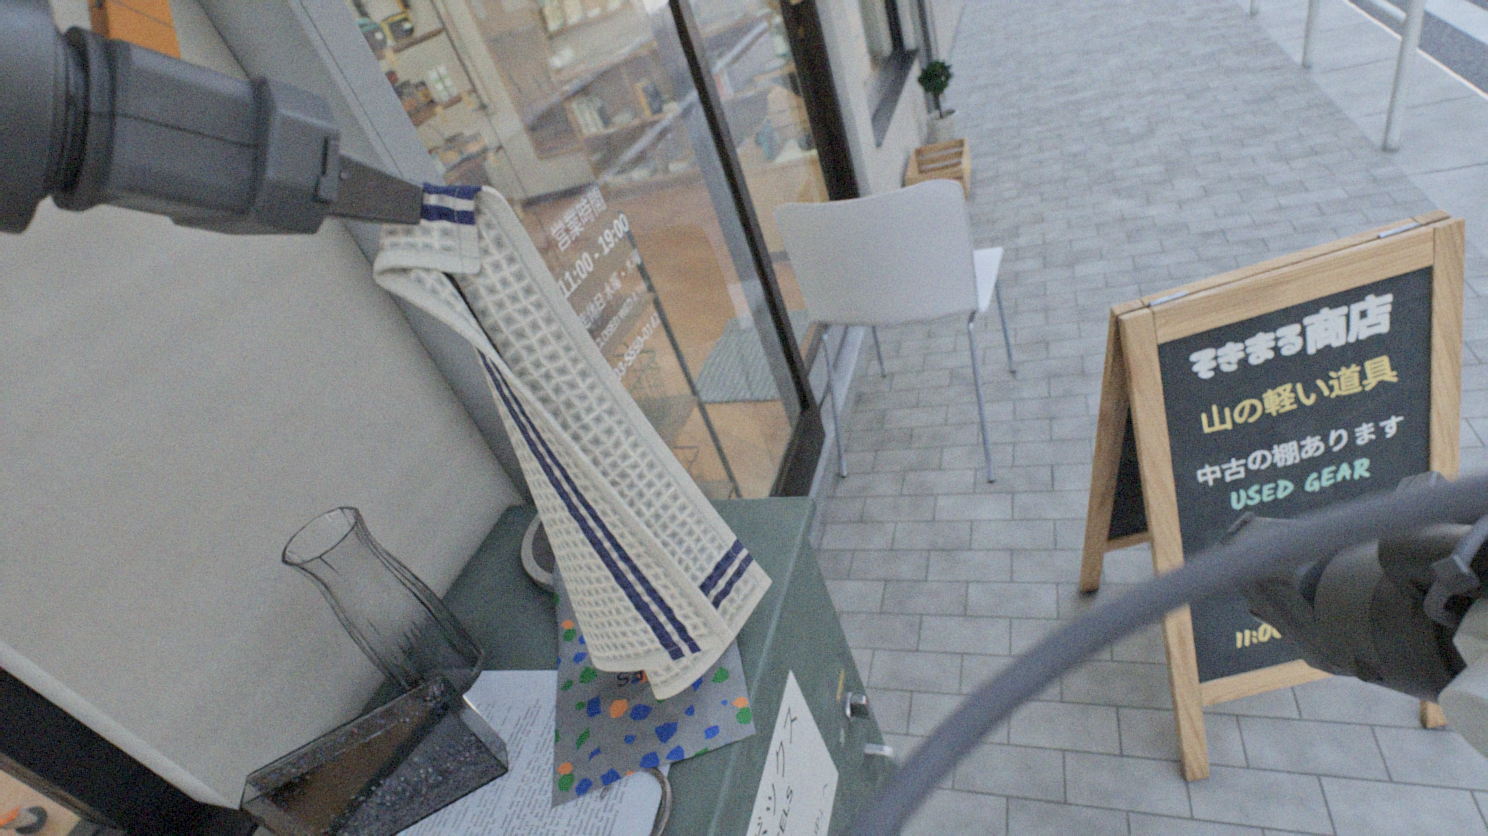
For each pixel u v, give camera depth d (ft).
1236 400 3.424
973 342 6.094
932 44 13.721
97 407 1.823
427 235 1.227
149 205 0.945
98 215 1.852
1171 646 3.899
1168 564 3.719
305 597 2.277
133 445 1.888
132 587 1.865
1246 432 3.481
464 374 2.796
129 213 1.914
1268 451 3.515
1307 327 3.297
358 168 1.110
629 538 1.460
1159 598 0.426
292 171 0.904
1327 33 12.343
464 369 2.779
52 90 0.764
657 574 1.500
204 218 1.004
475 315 1.316
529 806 1.939
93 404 1.816
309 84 2.177
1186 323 3.274
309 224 0.963
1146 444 3.484
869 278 5.932
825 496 7.085
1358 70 10.886
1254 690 4.000
